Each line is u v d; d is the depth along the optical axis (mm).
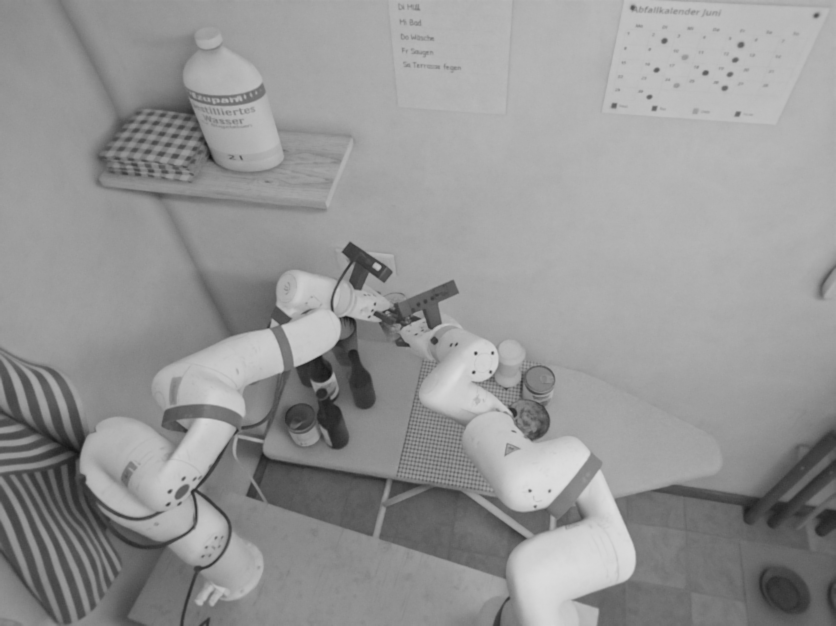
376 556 1367
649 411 1583
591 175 1268
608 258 1444
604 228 1374
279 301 1162
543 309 1636
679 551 2204
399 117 1247
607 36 1039
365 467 1529
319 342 1089
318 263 1666
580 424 1570
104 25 1211
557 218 1377
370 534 2297
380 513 2316
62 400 1084
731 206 1262
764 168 1178
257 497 2404
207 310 1886
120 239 1446
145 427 931
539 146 1237
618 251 1420
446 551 2245
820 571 2137
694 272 1426
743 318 1515
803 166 1159
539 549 781
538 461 831
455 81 1158
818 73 1020
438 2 1047
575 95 1135
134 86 1315
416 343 1191
